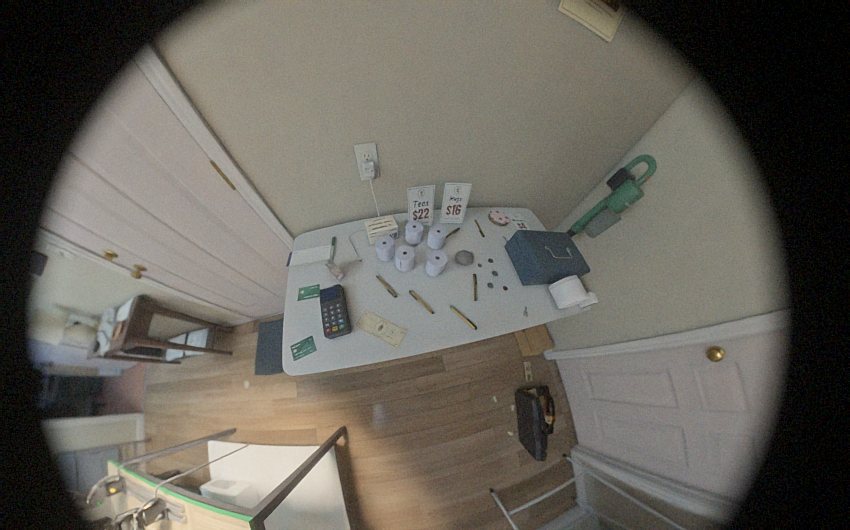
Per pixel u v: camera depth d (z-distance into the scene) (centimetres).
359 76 19.9
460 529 70.9
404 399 103.0
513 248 49.5
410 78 21.6
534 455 65.8
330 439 75.5
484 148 39.6
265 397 101.7
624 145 29.3
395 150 38.5
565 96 21.5
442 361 111.3
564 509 68.3
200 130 16.8
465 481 83.3
